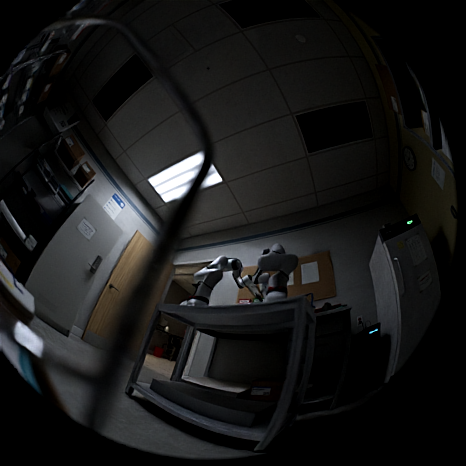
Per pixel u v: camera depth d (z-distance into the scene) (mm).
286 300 598
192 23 1035
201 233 3472
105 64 1476
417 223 606
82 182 1924
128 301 110
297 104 1556
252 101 1696
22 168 1166
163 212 3320
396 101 459
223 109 1850
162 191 2971
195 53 1375
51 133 1589
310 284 1644
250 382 1073
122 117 2132
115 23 114
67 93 1738
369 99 1046
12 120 795
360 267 1359
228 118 1917
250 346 1456
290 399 240
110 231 1982
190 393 521
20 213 1130
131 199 2906
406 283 472
